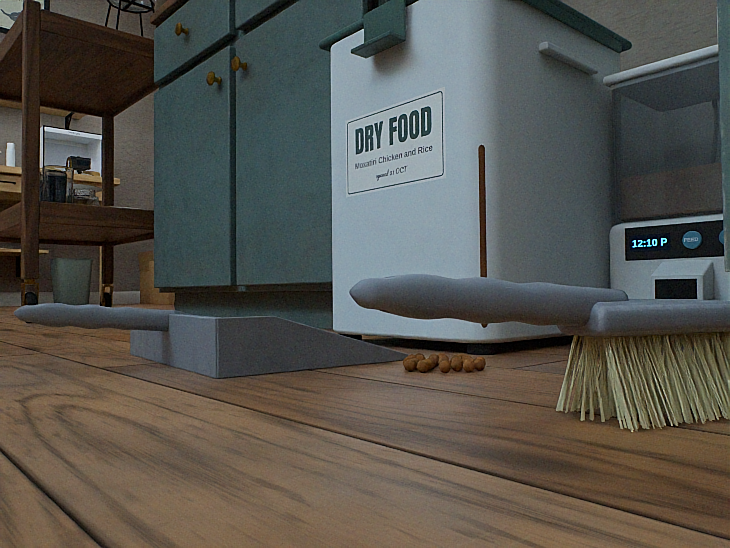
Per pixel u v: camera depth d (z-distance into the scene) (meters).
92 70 1.763
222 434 0.287
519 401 0.364
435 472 0.224
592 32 0.760
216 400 0.378
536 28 0.686
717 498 0.193
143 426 0.306
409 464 0.234
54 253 3.899
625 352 0.315
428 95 0.671
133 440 0.277
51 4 3.931
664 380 0.328
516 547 0.158
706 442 0.263
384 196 0.724
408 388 0.417
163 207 1.502
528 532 0.167
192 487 0.209
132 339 0.660
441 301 0.264
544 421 0.308
